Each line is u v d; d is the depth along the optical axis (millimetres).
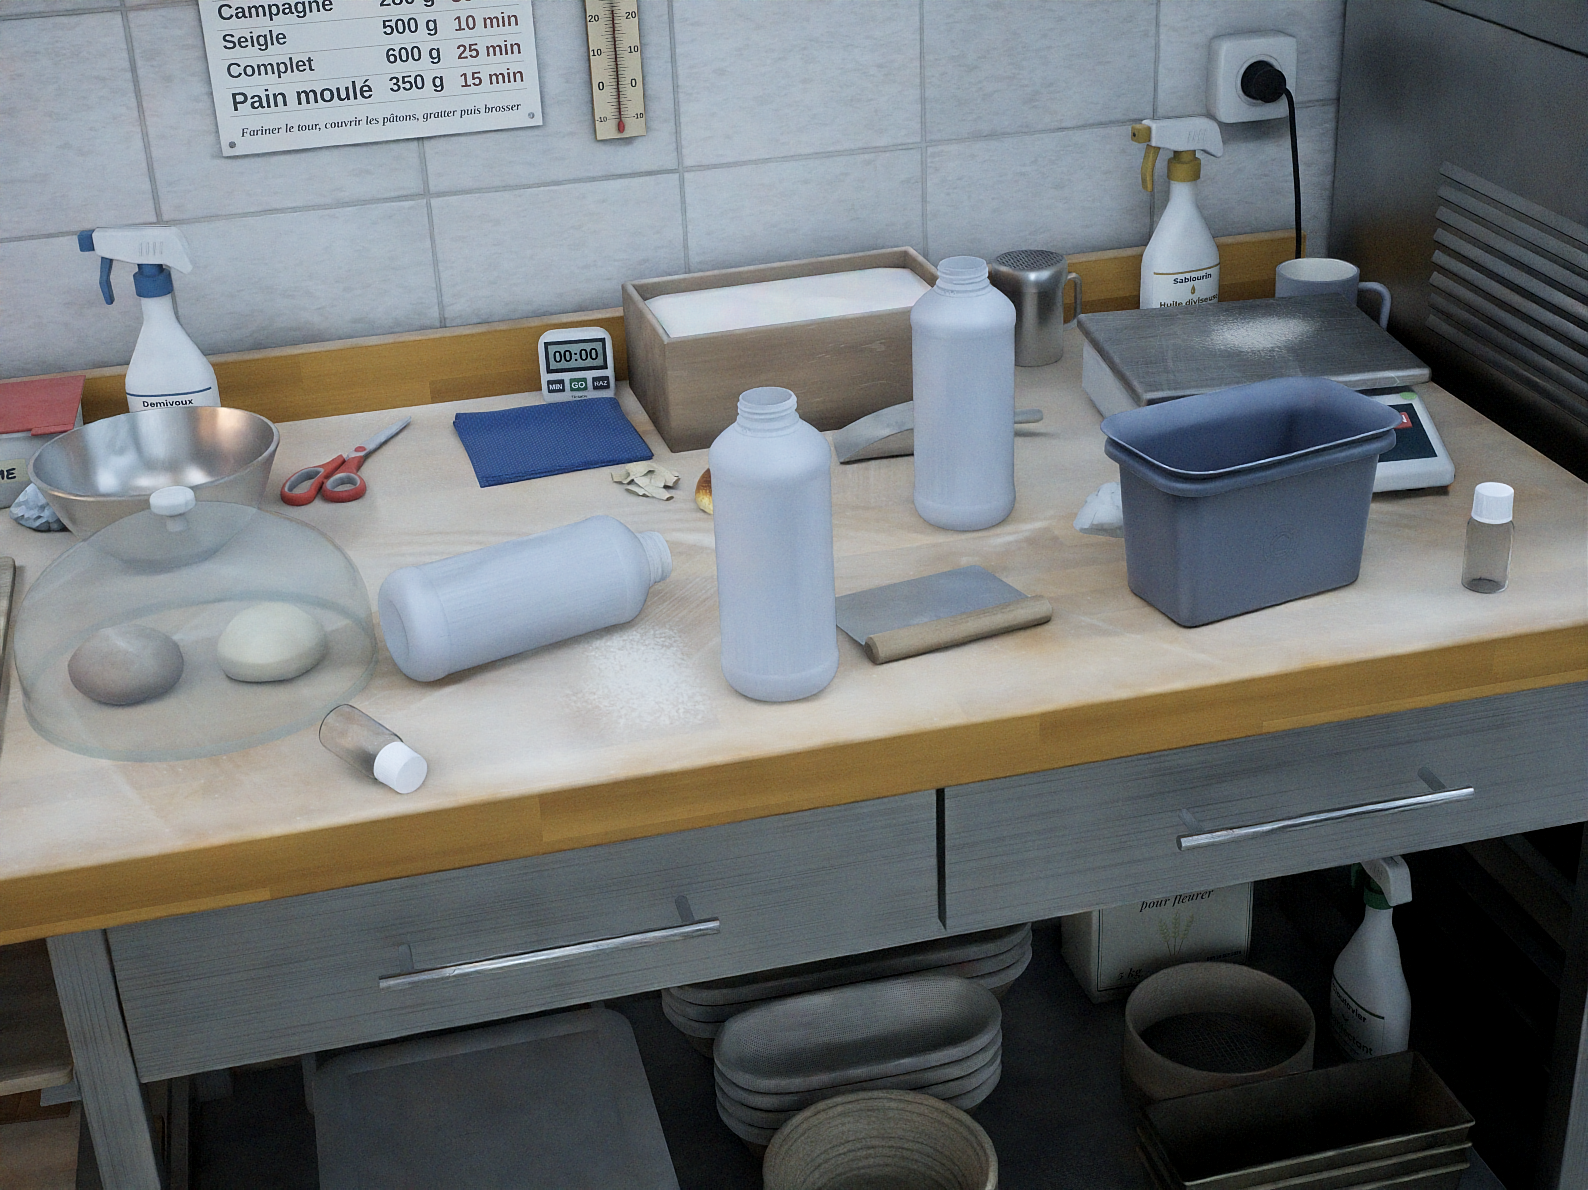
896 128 2174
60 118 1977
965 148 2201
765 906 1594
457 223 2106
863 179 2189
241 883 1446
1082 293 2272
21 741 1560
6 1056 1568
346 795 1473
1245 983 2331
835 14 2111
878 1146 2060
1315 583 1674
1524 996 2275
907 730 1525
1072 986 2455
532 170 2103
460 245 2116
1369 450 1619
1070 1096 2283
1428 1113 2069
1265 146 2281
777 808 1525
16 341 2051
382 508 1916
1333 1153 1969
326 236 2081
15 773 1519
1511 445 1940
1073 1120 2248
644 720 1551
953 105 2179
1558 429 1950
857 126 2164
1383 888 2185
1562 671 1645
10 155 1980
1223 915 2407
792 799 1524
